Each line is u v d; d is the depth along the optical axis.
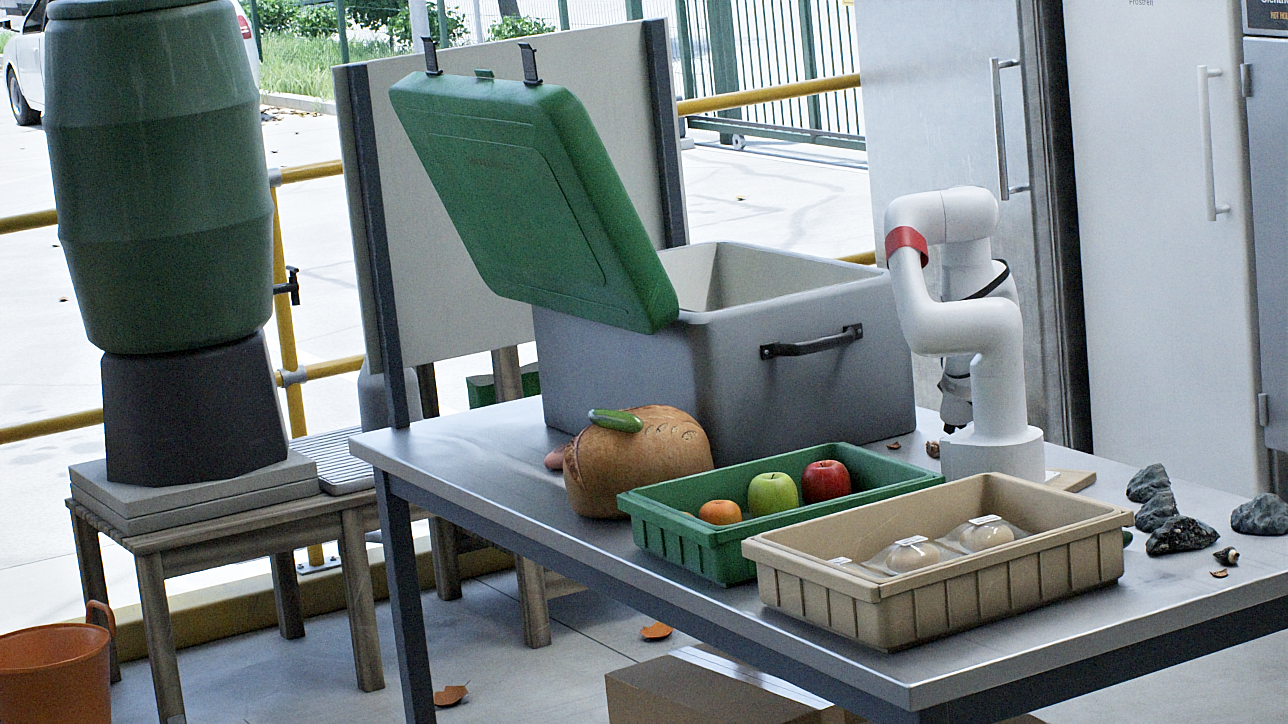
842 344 4.142
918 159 6.517
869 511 3.532
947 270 4.008
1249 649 5.586
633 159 4.870
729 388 4.098
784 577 3.387
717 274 4.722
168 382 5.737
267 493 5.817
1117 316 6.061
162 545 5.624
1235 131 5.563
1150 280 5.924
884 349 4.235
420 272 4.696
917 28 6.408
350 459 6.044
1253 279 5.637
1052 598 3.339
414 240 4.681
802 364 4.160
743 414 4.117
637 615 6.283
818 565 3.297
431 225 4.693
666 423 3.974
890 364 4.245
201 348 5.750
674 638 6.084
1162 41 5.721
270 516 5.738
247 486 5.796
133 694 6.058
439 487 4.320
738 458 4.124
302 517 5.773
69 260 5.751
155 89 5.563
